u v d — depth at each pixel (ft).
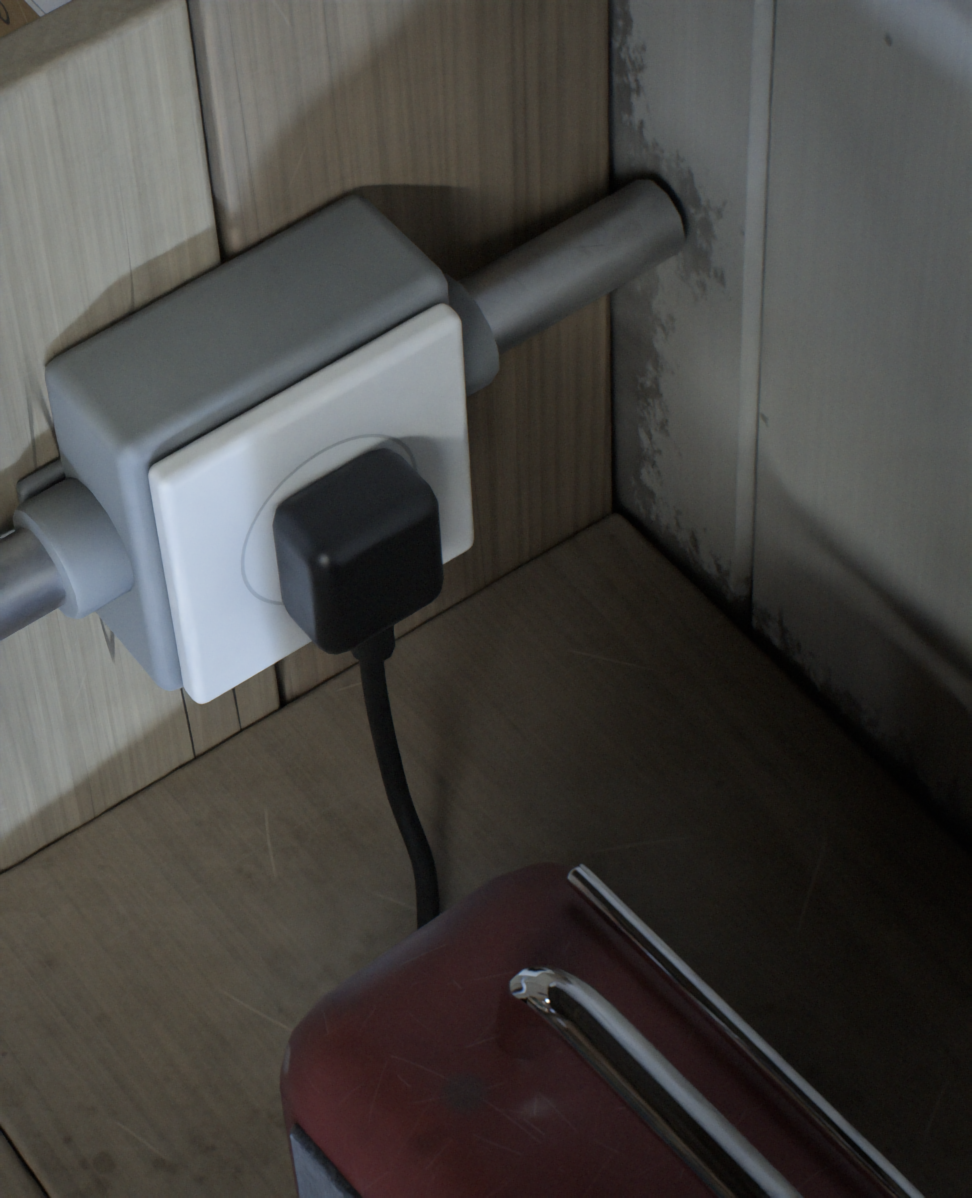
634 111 2.804
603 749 3.009
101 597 2.656
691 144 2.747
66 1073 2.876
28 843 3.019
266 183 2.633
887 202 2.529
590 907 2.318
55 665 2.876
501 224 2.823
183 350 2.593
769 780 2.965
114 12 2.458
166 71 2.495
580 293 2.772
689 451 3.022
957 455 2.620
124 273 2.610
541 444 3.056
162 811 3.033
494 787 3.000
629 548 3.147
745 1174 2.043
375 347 2.585
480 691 3.068
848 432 2.750
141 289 2.632
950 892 2.870
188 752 3.064
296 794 3.024
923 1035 2.789
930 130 2.432
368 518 2.575
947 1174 2.710
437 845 2.969
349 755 3.043
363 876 2.959
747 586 3.074
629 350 3.029
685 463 3.041
